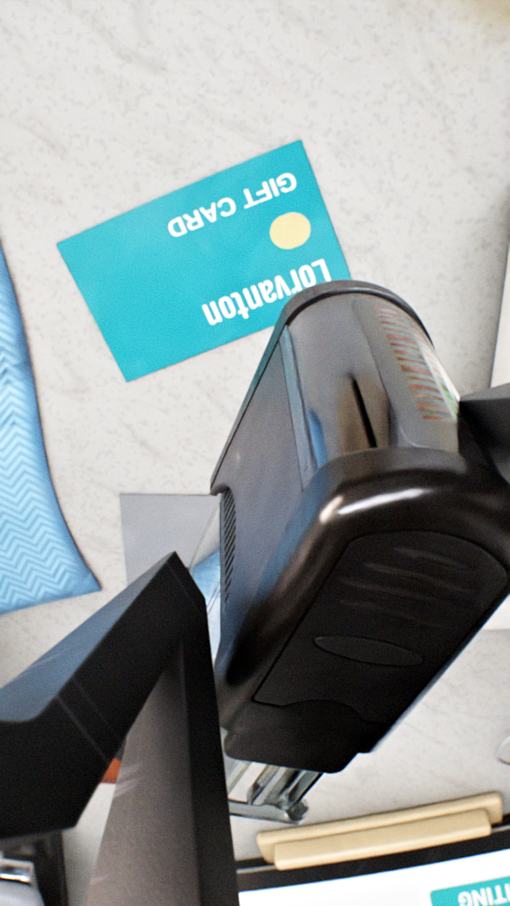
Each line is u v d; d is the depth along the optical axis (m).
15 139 0.210
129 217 0.222
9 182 0.217
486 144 0.210
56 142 0.211
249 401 0.139
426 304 0.237
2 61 0.198
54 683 0.071
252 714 0.103
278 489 0.104
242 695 0.101
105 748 0.069
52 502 0.275
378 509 0.081
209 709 0.098
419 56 0.197
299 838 0.379
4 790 0.053
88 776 0.064
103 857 0.080
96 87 0.203
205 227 0.224
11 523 0.280
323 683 0.099
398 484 0.081
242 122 0.208
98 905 0.076
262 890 0.374
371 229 0.224
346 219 0.223
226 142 0.211
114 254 0.228
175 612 0.103
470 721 0.340
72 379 0.251
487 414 0.098
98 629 0.086
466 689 0.329
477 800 0.367
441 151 0.212
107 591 0.299
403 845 0.360
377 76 0.200
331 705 0.103
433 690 0.329
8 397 0.252
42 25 0.194
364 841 0.367
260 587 0.099
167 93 0.204
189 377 0.250
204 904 0.071
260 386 0.133
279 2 0.190
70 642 0.086
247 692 0.101
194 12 0.192
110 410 0.257
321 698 0.101
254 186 0.217
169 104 0.206
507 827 0.364
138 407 0.256
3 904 0.333
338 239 0.226
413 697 0.102
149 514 0.278
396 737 0.346
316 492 0.087
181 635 0.101
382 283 0.233
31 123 0.208
